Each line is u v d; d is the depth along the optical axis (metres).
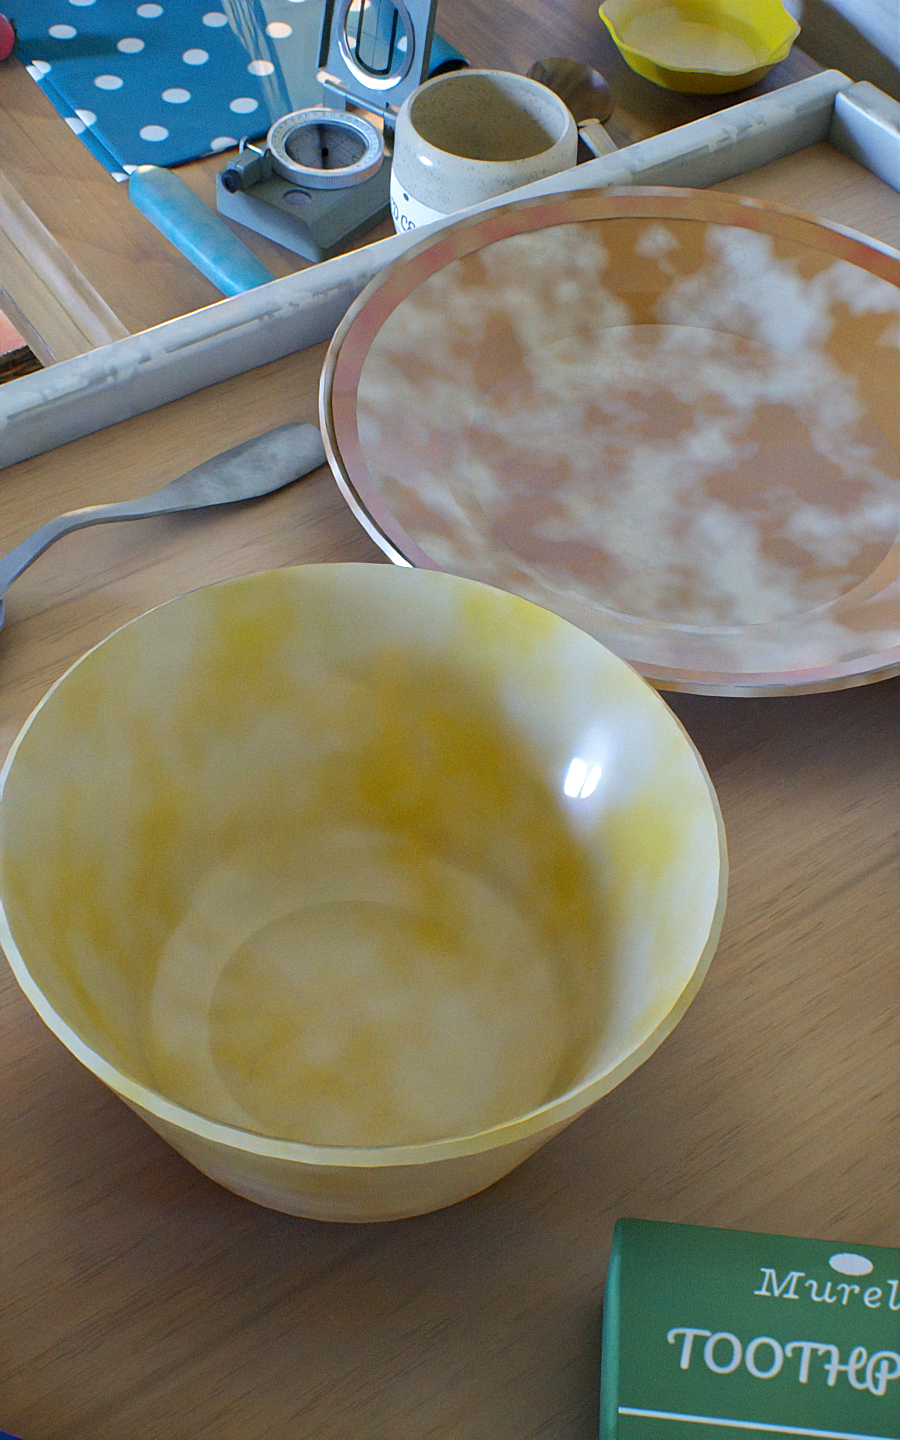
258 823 0.406
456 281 0.537
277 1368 0.355
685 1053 0.402
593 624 0.460
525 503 0.498
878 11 1.129
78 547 0.487
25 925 0.344
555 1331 0.362
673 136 0.595
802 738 0.459
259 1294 0.363
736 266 0.552
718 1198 0.381
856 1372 0.336
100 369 0.511
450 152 0.985
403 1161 0.314
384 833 0.411
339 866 0.409
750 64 1.127
